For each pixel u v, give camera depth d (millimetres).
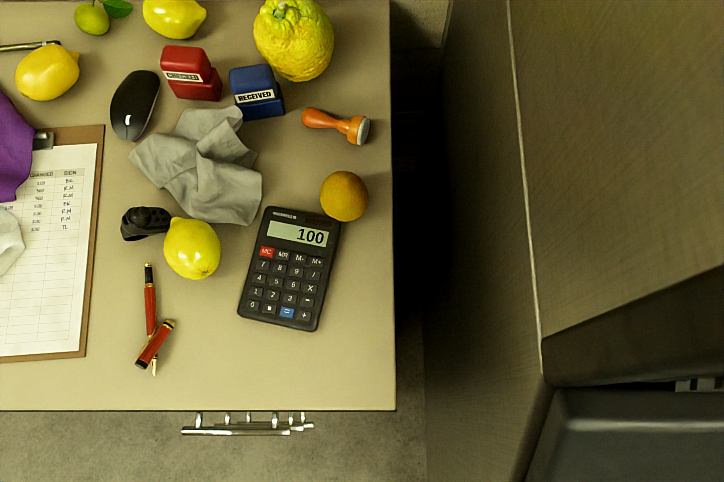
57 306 665
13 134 714
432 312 1047
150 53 779
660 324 216
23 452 1327
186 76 693
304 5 665
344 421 1335
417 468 1301
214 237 646
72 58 733
